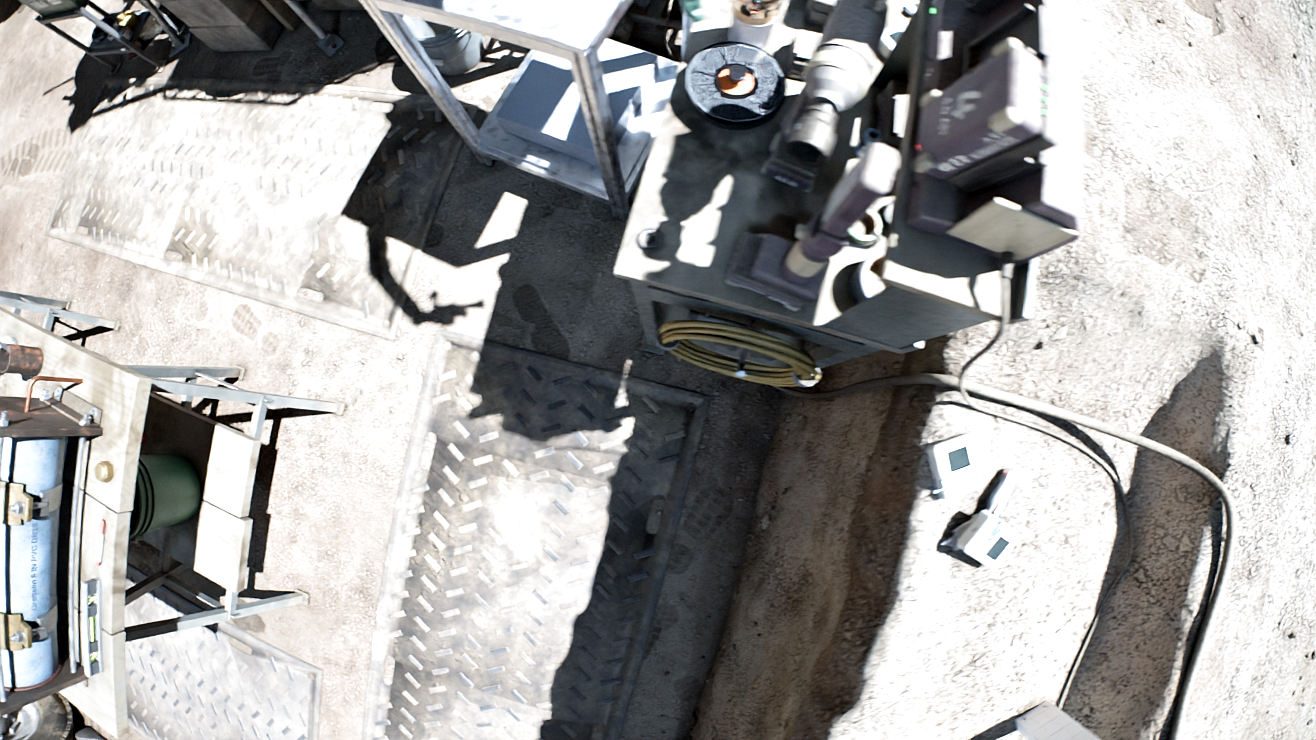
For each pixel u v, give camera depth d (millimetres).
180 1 1321
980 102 327
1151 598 634
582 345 1605
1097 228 592
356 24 1694
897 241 468
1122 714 605
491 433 1587
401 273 1622
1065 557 711
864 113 755
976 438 724
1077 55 349
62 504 733
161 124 1685
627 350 1603
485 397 1595
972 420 726
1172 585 608
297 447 1598
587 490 1576
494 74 1666
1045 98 297
